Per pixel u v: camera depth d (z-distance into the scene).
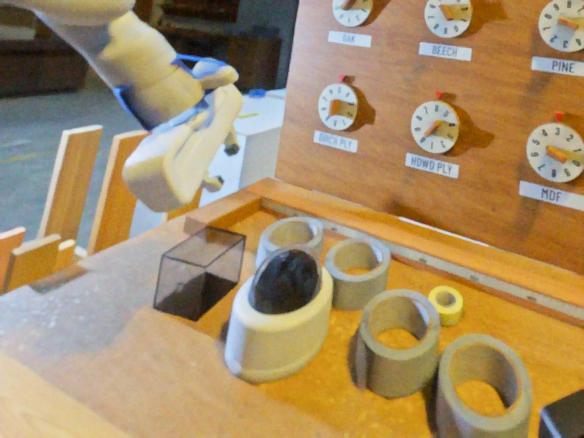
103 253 0.570
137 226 1.417
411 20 0.824
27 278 0.523
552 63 0.712
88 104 4.041
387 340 0.471
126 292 0.499
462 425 0.345
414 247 0.628
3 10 4.659
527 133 0.714
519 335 0.503
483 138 0.741
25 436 0.311
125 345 0.423
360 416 0.375
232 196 0.729
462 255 0.620
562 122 0.694
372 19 0.859
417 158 0.784
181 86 0.420
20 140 2.887
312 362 0.428
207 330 0.455
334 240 0.674
